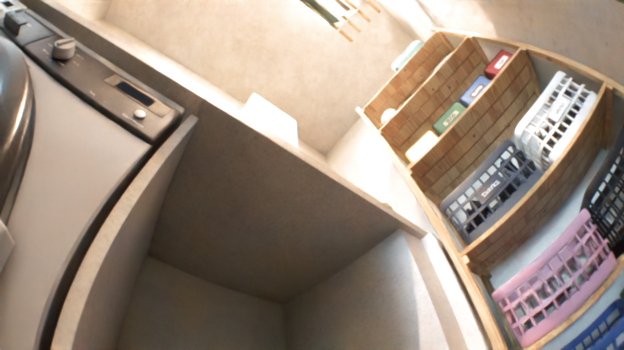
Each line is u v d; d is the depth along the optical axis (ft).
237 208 1.703
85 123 0.578
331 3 3.993
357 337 1.703
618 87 0.631
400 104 4.876
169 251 1.976
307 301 2.500
